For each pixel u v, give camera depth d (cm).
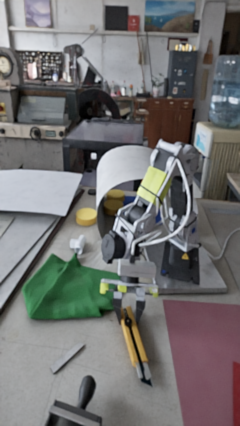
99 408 55.6
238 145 191.4
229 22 739.7
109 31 518.0
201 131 204.8
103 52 538.6
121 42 532.1
